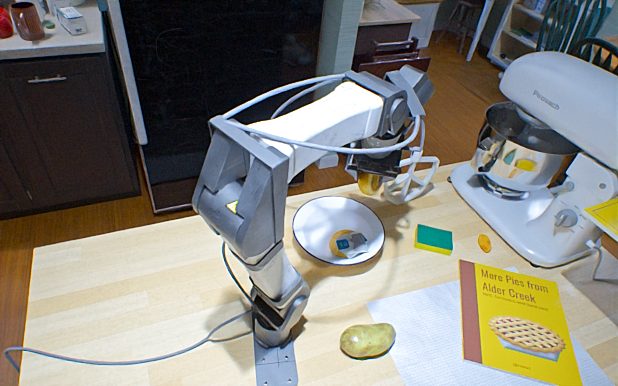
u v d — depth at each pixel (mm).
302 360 721
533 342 771
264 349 719
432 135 2982
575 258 922
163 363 698
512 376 727
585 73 799
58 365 683
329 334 761
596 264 877
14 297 1777
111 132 1885
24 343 705
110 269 830
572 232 866
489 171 986
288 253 895
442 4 4416
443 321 799
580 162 820
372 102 511
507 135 1090
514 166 922
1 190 1882
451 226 996
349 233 882
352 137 524
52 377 668
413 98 587
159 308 774
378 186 813
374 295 832
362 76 547
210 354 716
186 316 766
